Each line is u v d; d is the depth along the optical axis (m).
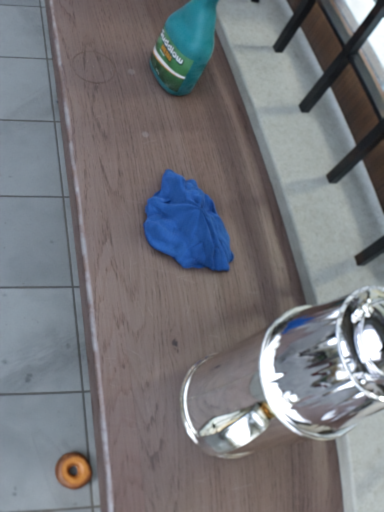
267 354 0.371
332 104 0.720
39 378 1.363
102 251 0.584
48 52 1.975
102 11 0.793
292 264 0.597
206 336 0.543
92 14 0.787
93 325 0.541
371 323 0.298
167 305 0.558
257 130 0.690
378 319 0.298
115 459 0.472
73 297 1.488
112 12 0.794
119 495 0.455
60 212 1.626
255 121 0.695
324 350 0.312
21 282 1.498
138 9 0.805
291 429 0.347
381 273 0.580
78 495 1.216
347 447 0.470
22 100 1.840
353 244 0.597
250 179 0.656
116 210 0.613
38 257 1.542
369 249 0.561
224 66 0.759
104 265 0.576
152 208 0.608
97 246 0.587
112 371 0.516
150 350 0.531
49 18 0.792
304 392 0.328
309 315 0.349
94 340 0.533
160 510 0.449
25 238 1.570
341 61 0.610
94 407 0.514
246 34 0.776
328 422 0.323
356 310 0.309
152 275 0.575
